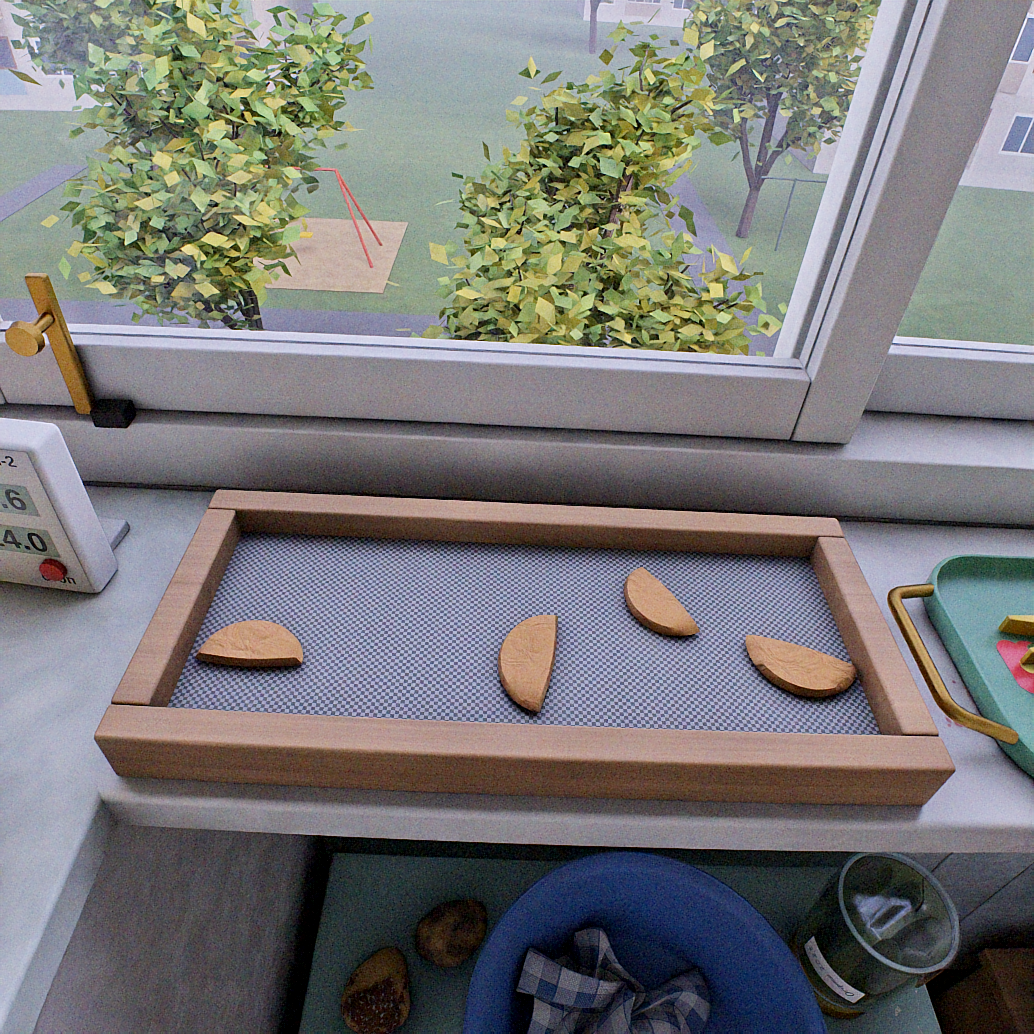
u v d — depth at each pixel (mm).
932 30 316
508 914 637
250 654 351
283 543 421
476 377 437
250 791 322
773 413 450
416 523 421
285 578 400
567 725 338
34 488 351
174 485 480
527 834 330
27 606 395
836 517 490
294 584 397
